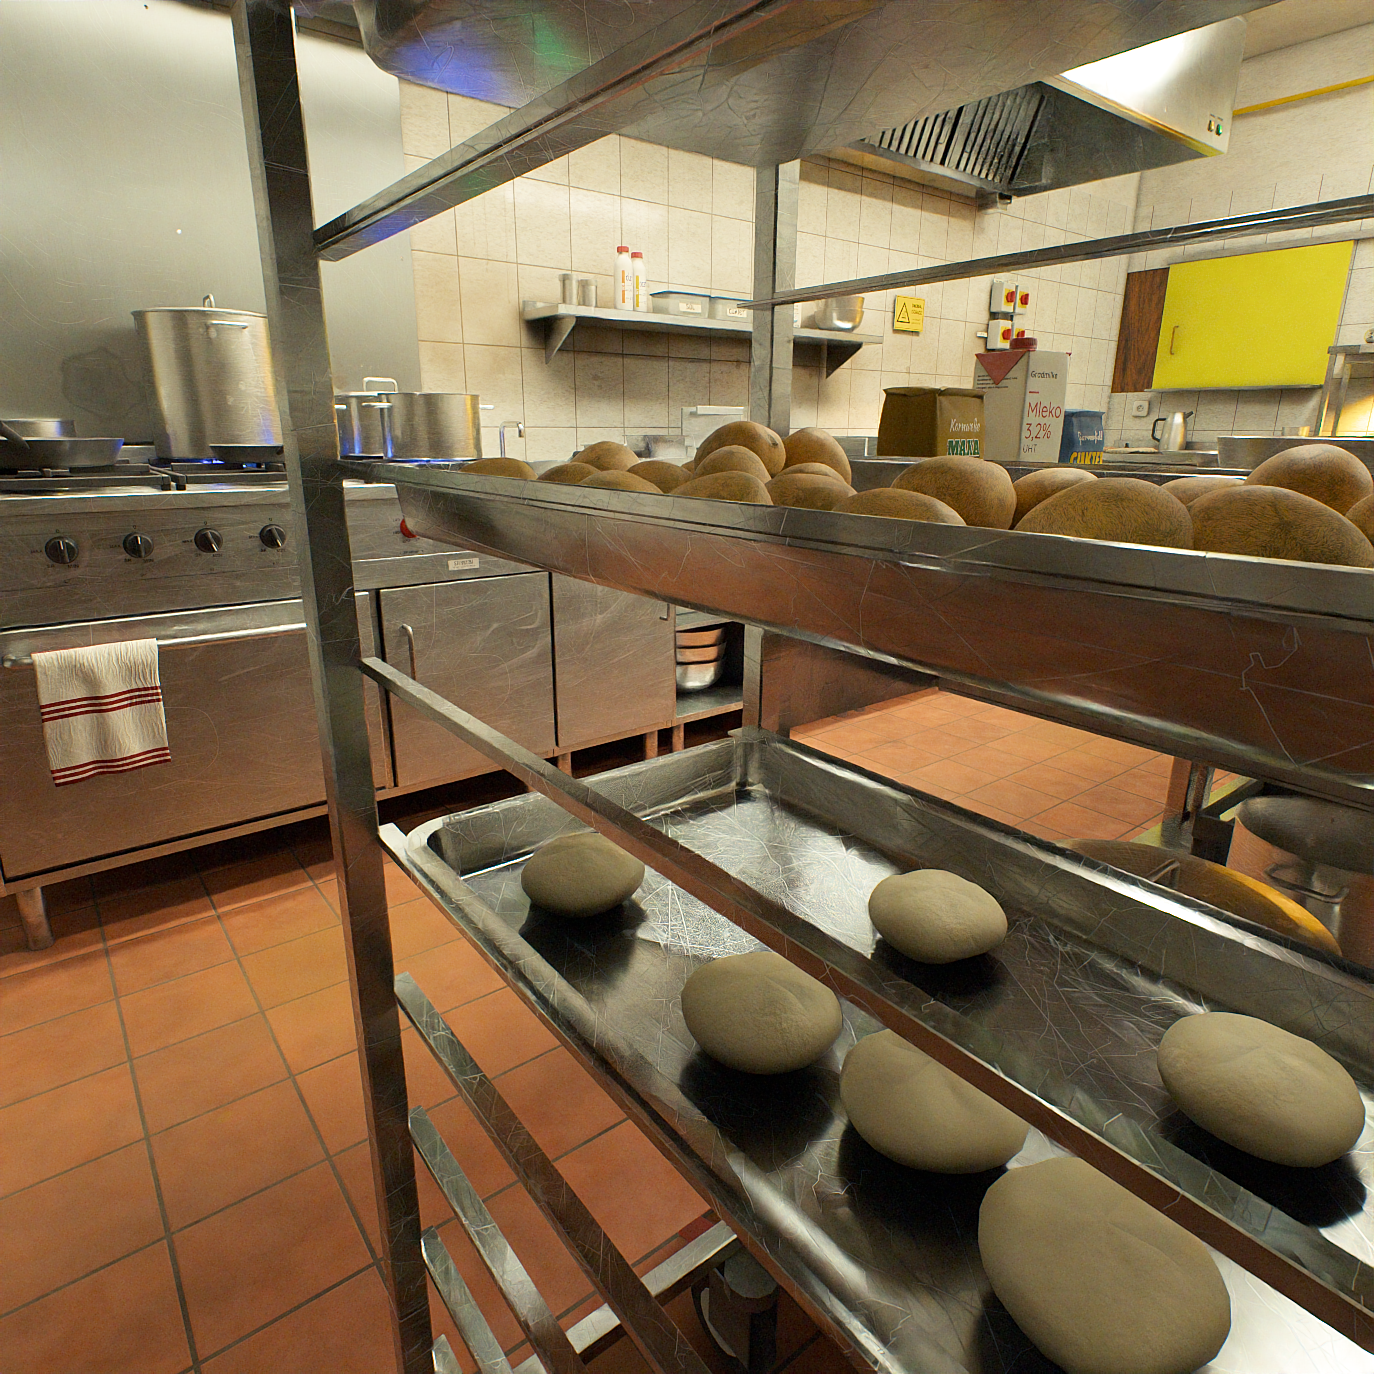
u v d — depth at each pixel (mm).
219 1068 1387
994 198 3839
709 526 240
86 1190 1165
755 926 251
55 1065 1391
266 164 436
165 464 2042
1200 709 167
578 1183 1180
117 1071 1379
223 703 1751
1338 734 149
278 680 1807
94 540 1567
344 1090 1342
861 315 3378
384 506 1875
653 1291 850
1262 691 157
